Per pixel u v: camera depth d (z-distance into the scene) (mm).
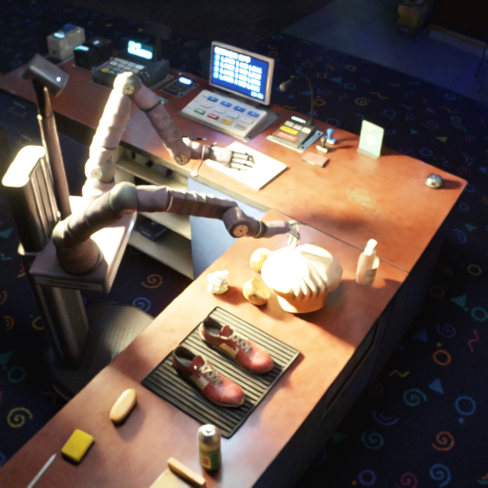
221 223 2941
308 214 2607
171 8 6458
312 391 1981
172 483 1724
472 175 4314
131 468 1772
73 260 2133
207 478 1755
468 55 5795
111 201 1844
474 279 3567
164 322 2186
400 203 2668
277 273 2136
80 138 3256
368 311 2227
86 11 6472
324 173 2813
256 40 5835
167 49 5688
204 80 3432
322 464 2726
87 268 2194
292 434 1866
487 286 3525
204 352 2080
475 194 4155
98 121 3128
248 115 3069
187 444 1838
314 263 2118
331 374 2029
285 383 2005
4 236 3812
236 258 2418
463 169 4364
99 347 2890
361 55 5651
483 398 2960
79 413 1907
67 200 2233
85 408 1921
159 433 1864
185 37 5885
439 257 3701
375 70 5435
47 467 1759
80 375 2772
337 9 6495
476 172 4343
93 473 1754
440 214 2619
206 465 1750
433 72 5465
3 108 3589
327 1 6668
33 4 6738
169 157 2893
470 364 3119
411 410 2927
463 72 5505
